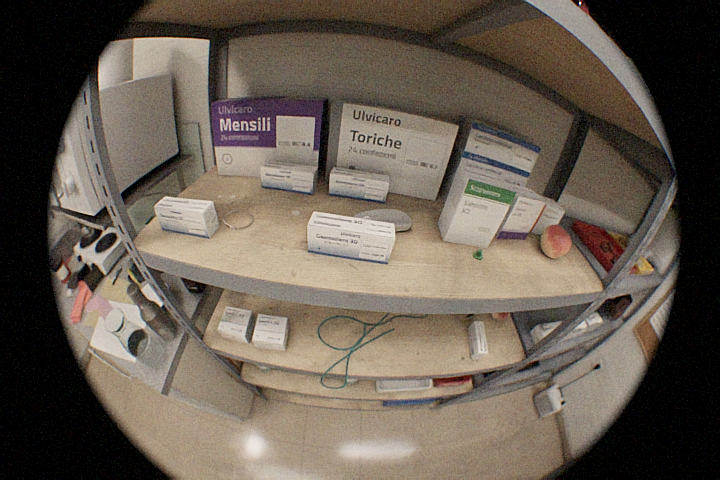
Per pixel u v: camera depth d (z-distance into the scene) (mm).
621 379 517
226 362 650
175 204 292
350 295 291
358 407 1029
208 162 573
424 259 358
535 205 394
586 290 335
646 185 518
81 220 231
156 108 363
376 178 456
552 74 288
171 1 110
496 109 476
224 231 338
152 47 307
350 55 418
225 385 721
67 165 153
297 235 360
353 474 733
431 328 683
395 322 689
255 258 305
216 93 446
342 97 483
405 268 336
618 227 698
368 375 536
